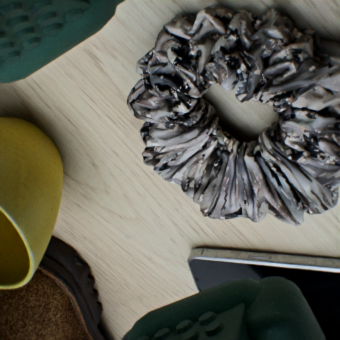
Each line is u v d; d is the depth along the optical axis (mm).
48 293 337
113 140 272
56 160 282
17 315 316
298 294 76
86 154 288
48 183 262
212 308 76
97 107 260
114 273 362
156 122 220
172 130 218
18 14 60
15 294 324
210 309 76
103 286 381
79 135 280
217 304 76
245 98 188
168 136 222
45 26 68
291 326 69
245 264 280
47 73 258
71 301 356
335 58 175
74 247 360
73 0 67
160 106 210
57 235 359
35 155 261
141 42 223
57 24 71
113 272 362
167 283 343
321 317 285
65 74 254
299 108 191
